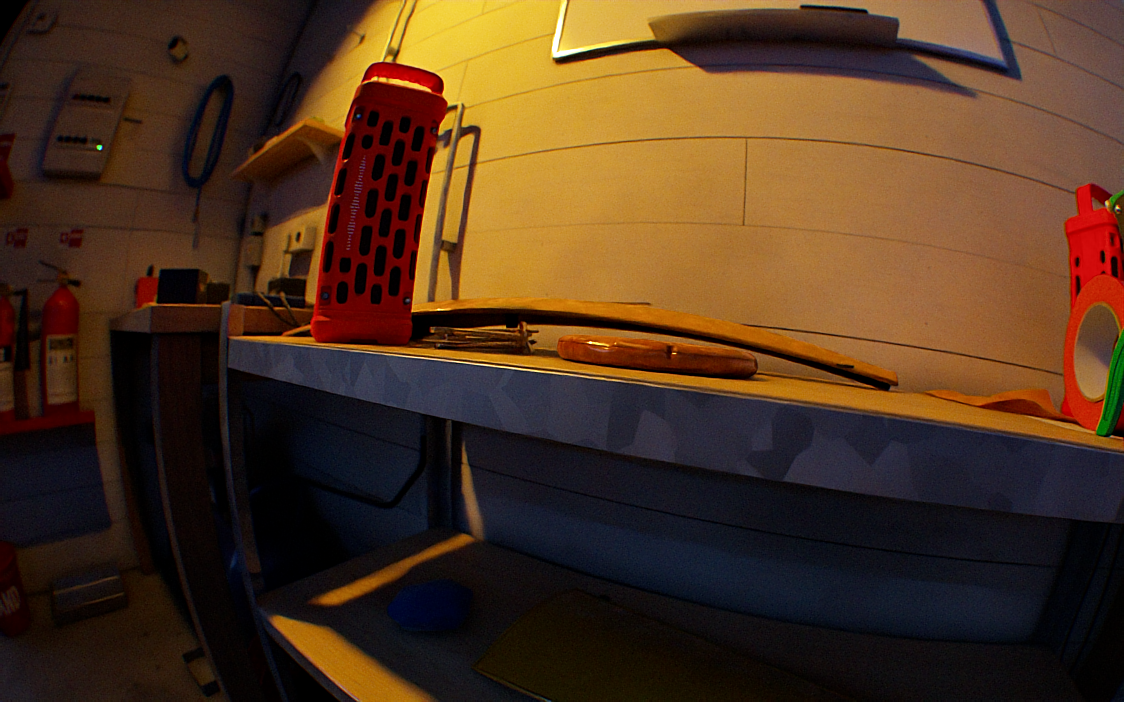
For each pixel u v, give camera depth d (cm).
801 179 56.1
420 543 74.5
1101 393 22.7
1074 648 40.4
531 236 73.4
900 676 44.0
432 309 45.7
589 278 70.0
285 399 111.1
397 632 48.4
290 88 111.7
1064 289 41.2
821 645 53.2
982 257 46.8
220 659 41.9
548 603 57.7
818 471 17.6
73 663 35.7
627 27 62.0
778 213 58.0
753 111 57.3
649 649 45.2
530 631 50.2
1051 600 43.5
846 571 58.1
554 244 71.9
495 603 59.8
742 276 61.0
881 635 56.3
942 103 45.2
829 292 56.5
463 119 77.9
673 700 36.9
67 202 49.1
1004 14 35.0
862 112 50.9
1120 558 37.1
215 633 42.0
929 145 47.6
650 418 20.3
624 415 20.8
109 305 77.1
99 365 76.4
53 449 58.2
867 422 16.7
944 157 46.9
